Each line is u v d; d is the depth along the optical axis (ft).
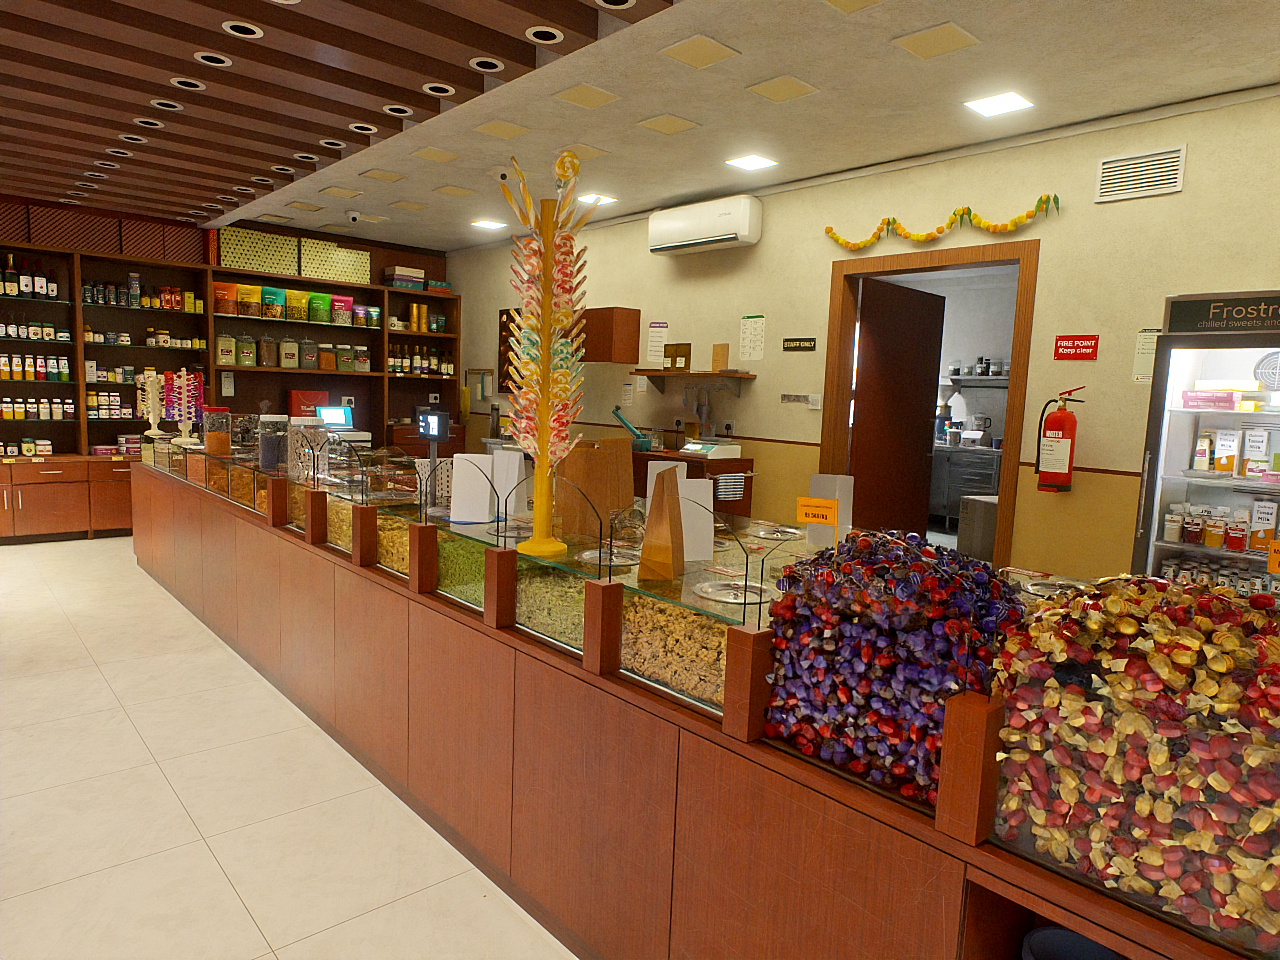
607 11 8.735
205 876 7.052
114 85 11.638
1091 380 12.810
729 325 18.390
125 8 9.551
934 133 13.514
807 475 16.988
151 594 15.878
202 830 7.759
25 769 8.795
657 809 5.340
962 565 4.424
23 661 12.004
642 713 5.404
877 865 4.104
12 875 6.958
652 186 17.764
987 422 28.587
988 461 26.543
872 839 4.118
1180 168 11.733
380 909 6.706
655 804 5.353
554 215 6.514
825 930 4.368
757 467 17.988
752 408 18.010
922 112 12.556
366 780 8.854
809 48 10.416
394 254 26.596
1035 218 13.317
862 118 12.932
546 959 6.199
